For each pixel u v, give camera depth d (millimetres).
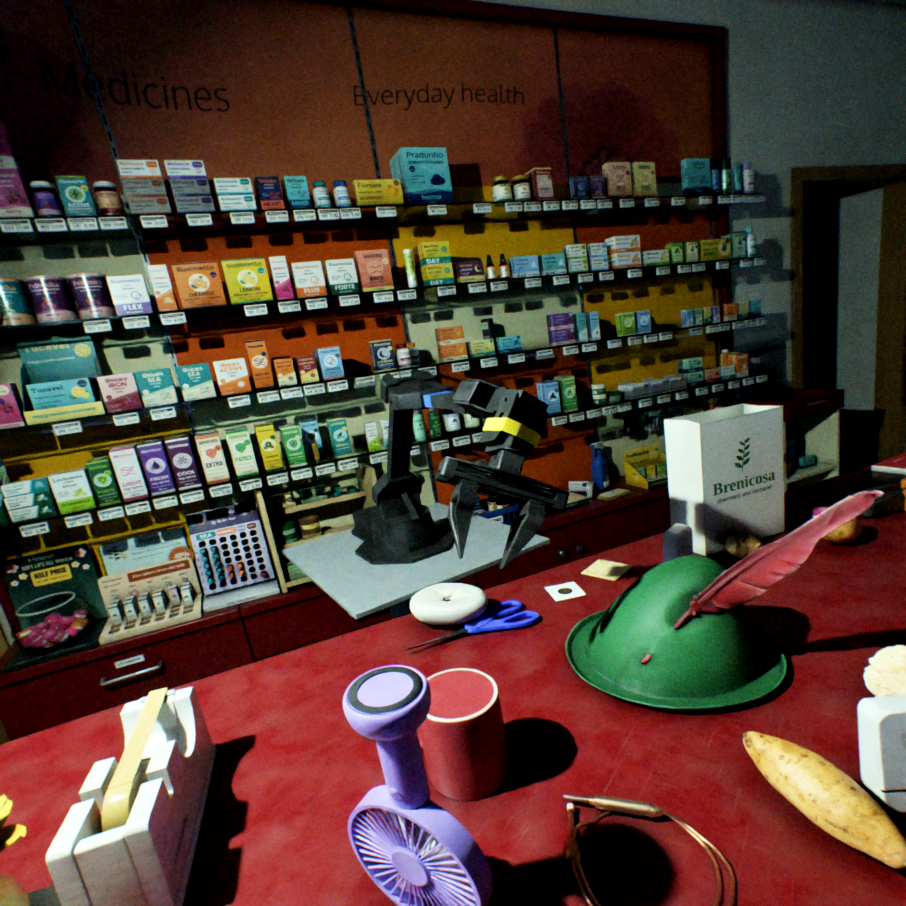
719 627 584
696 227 2600
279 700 676
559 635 738
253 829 490
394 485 1093
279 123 1836
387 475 1093
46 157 1614
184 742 538
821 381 3937
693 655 579
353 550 1175
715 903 378
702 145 2535
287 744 595
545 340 2376
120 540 1846
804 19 2635
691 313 2376
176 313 1577
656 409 2685
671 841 426
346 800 508
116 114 1662
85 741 649
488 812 474
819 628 672
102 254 1703
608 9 2232
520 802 479
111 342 1751
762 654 632
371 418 2130
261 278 1680
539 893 401
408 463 1080
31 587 1716
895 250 3269
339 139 1918
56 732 675
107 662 1633
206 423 1901
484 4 2002
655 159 2447
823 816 403
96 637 1653
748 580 572
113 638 1634
